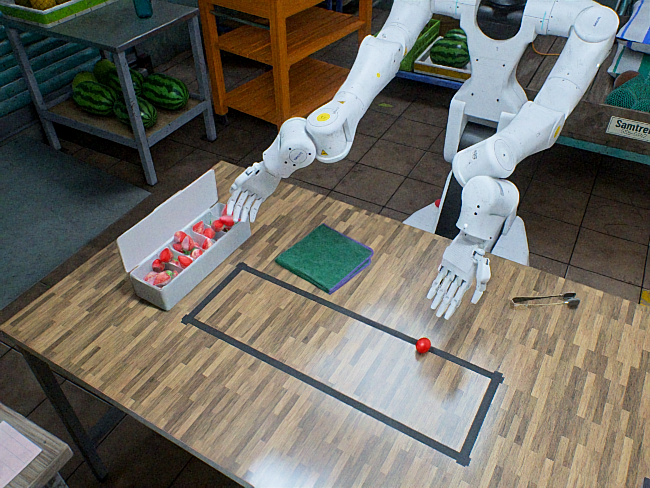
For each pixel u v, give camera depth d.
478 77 1.539
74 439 1.567
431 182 2.946
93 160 3.142
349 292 1.324
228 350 1.197
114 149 3.231
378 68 1.293
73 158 3.050
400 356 1.180
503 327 1.238
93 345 1.211
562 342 1.204
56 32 2.576
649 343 1.200
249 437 1.041
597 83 2.700
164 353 1.192
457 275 1.128
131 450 1.809
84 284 1.353
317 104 3.227
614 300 1.296
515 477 0.978
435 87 3.805
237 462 1.004
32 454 0.909
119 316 1.274
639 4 2.768
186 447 1.042
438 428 1.052
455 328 1.237
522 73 2.795
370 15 3.285
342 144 1.206
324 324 1.249
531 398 1.099
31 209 2.730
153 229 1.303
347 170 3.040
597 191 2.870
